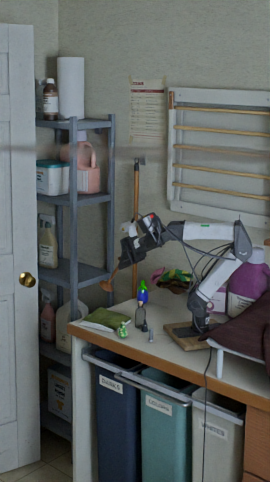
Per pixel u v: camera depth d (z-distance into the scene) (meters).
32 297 2.995
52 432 3.439
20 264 2.932
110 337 2.408
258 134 2.515
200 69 2.703
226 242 2.740
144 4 2.846
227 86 2.630
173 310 2.682
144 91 2.914
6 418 3.044
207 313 2.401
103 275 3.121
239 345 2.053
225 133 2.659
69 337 3.128
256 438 2.047
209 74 2.678
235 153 0.461
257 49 2.518
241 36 2.556
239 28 2.557
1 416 3.019
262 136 2.509
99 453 2.637
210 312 2.648
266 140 2.540
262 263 2.515
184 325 2.478
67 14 3.162
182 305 2.739
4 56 2.736
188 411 2.339
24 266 2.945
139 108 2.947
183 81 2.768
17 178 2.852
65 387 3.253
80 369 2.599
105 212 3.182
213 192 2.739
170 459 2.378
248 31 2.533
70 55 3.188
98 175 3.090
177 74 2.783
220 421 2.194
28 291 2.978
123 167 3.063
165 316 2.617
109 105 3.066
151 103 2.897
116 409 2.526
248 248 2.288
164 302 2.771
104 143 3.122
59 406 3.308
